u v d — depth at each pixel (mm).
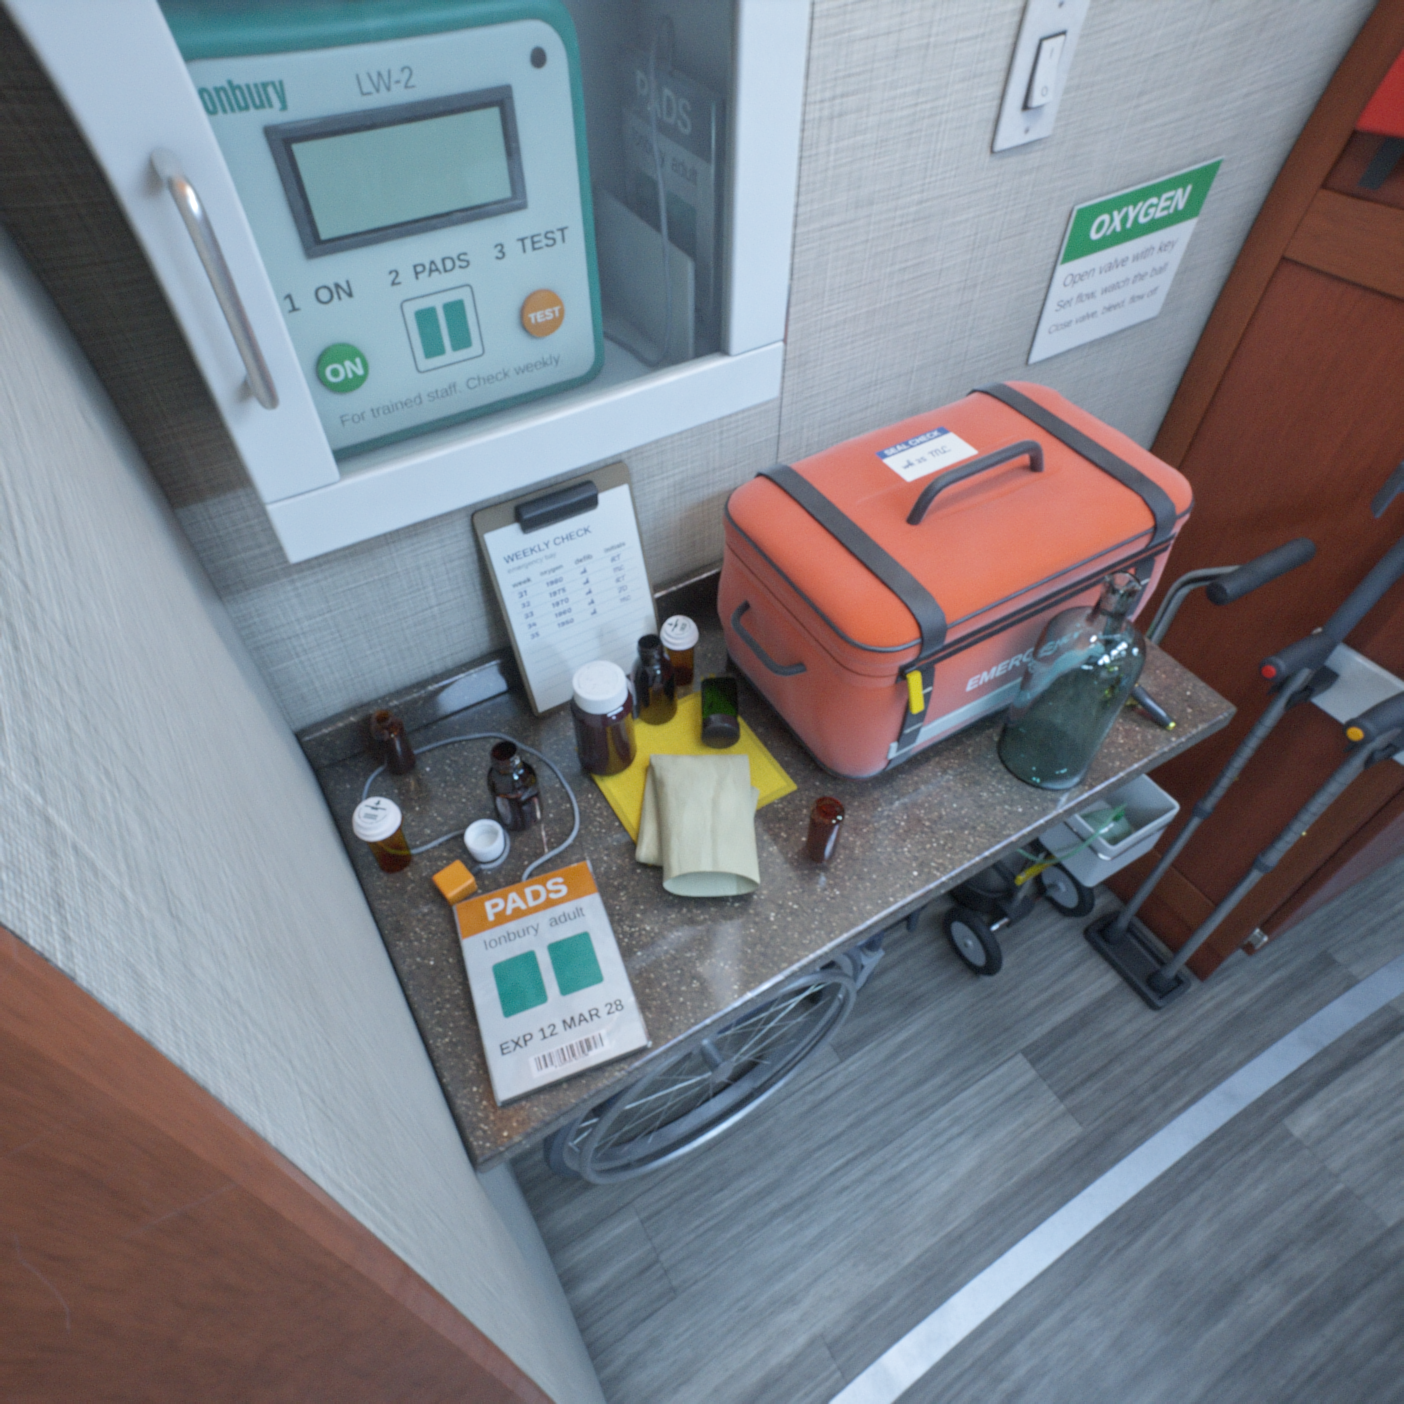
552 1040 751
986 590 799
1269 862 1446
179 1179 164
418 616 898
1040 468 887
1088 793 922
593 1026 758
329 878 596
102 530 338
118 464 485
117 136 404
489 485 610
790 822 898
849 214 857
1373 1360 1478
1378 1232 1569
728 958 808
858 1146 1621
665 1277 1498
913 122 829
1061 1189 1581
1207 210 1129
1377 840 1457
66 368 468
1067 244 1030
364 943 639
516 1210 1101
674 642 955
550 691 971
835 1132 1636
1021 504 861
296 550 569
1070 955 1848
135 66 395
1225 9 944
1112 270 1100
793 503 863
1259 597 1382
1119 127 965
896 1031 1749
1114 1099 1674
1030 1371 1432
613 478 902
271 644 833
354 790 923
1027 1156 1613
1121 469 887
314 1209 208
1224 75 999
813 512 848
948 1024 1759
